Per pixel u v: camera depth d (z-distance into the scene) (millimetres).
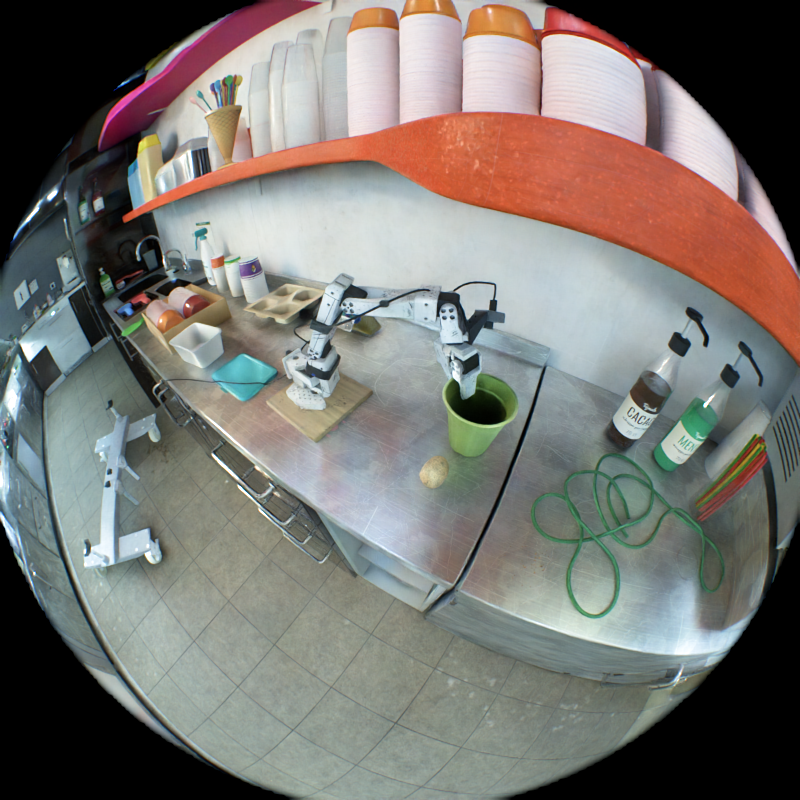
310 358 480
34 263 1288
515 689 729
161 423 1729
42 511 817
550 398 583
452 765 465
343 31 307
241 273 846
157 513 1245
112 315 1013
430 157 215
